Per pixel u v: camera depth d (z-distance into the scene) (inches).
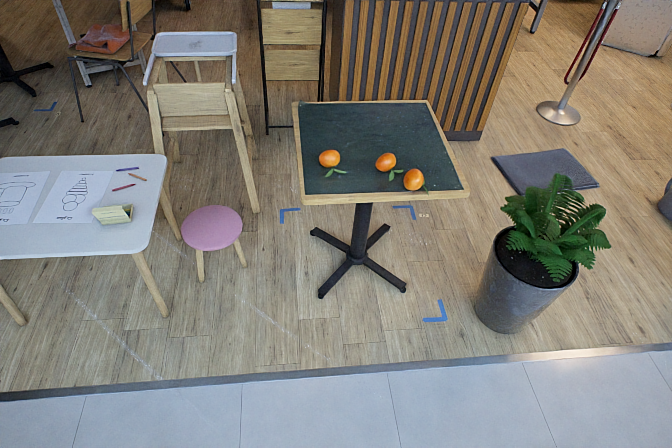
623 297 86.00
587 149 118.57
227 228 77.49
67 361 71.31
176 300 80.09
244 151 85.53
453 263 89.44
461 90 106.55
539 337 79.00
